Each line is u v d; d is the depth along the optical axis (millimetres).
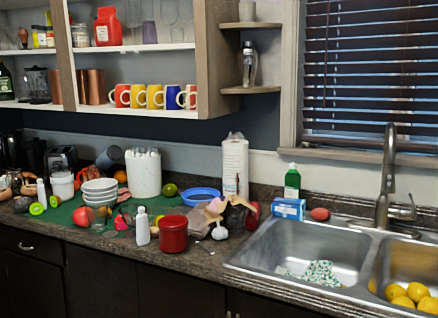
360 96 1558
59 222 1625
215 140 1857
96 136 2215
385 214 1439
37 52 1910
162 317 1415
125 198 1855
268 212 1670
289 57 1584
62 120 2336
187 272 1275
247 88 1558
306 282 1143
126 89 1771
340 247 1516
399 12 1415
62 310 1704
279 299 1128
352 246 1493
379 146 1533
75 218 1546
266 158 1743
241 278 1186
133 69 1986
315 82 1623
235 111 1706
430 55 1409
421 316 986
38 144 2262
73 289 1633
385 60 1489
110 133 2174
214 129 1846
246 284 1176
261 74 1671
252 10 1521
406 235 1415
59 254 1625
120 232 1509
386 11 1429
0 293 1939
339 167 1596
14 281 1835
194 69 1815
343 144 1665
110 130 2169
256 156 1765
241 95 1738
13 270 1818
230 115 1788
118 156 1966
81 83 1953
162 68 1900
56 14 1766
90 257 1534
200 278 1301
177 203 1798
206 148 1885
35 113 2438
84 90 1909
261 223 1561
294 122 1648
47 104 1993
